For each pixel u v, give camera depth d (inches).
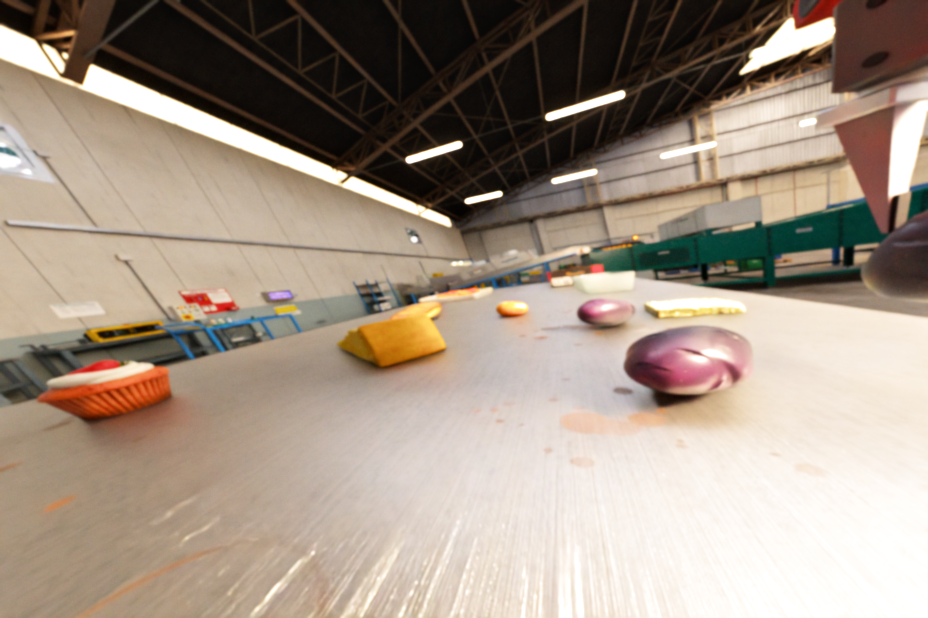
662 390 5.36
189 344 160.36
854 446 3.94
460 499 3.93
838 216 120.01
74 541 4.09
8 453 7.60
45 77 136.50
